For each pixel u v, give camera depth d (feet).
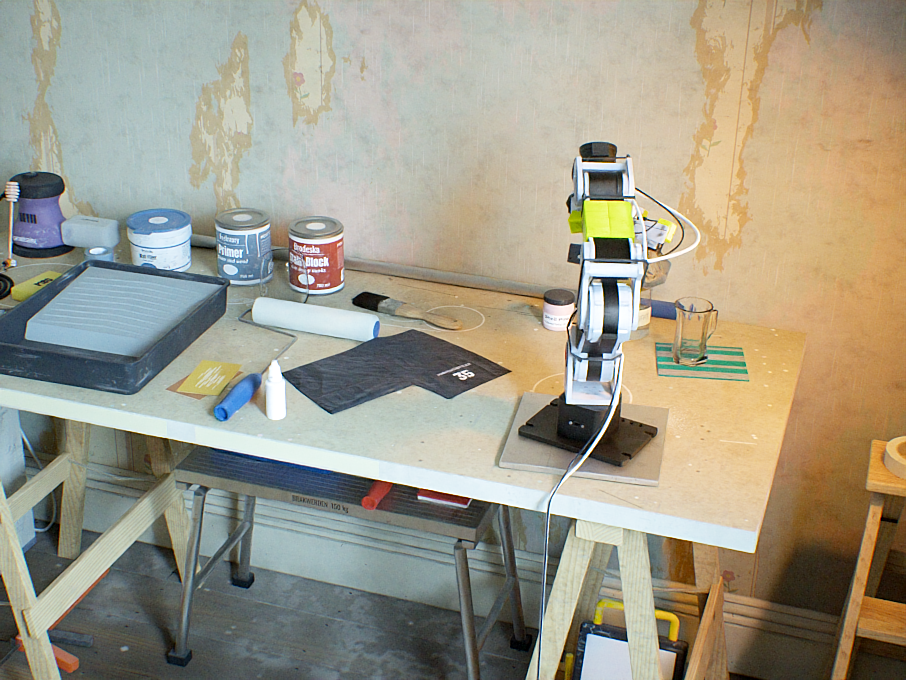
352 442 6.971
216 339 8.023
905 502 8.646
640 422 7.093
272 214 9.271
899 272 8.079
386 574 10.096
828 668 8.941
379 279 8.889
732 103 7.994
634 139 8.266
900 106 7.705
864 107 7.769
